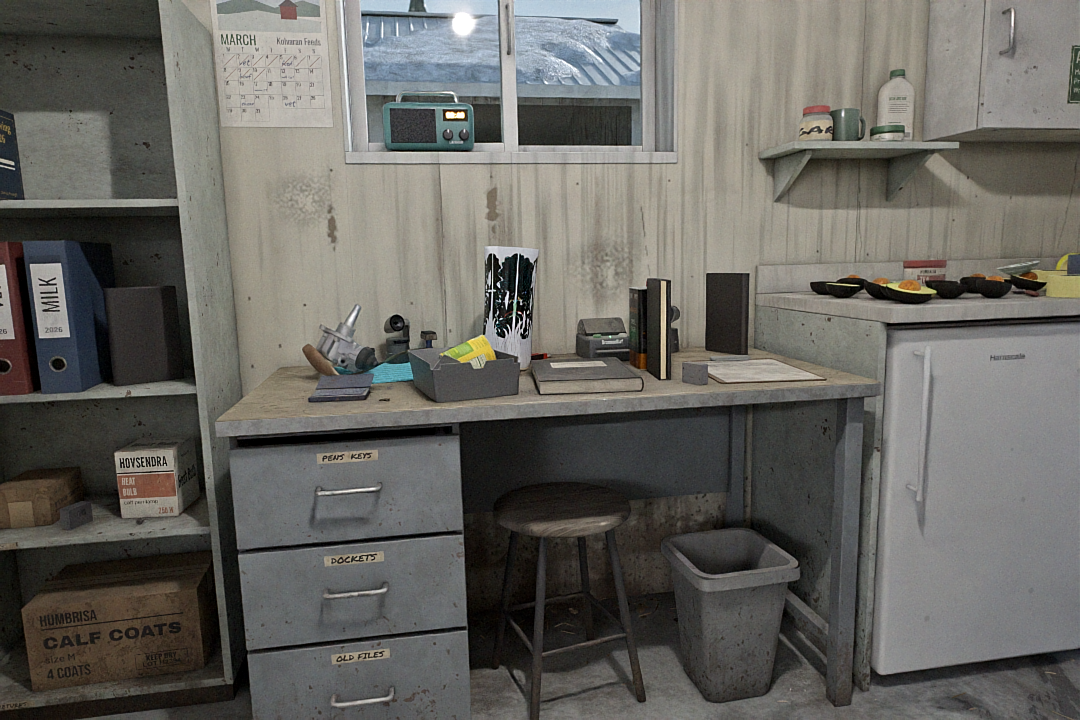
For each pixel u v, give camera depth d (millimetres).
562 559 2118
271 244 1851
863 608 1653
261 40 1777
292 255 1864
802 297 1870
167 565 1801
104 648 1640
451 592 1409
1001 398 1610
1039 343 1607
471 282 1955
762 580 1568
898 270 2154
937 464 1606
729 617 1590
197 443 1882
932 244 2182
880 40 2059
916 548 1628
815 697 1658
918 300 1552
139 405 1844
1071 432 1657
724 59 1988
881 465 1618
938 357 1567
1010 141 2160
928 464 1602
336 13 1797
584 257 1999
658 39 2070
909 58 2082
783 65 2020
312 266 1877
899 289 1562
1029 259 2227
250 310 1866
